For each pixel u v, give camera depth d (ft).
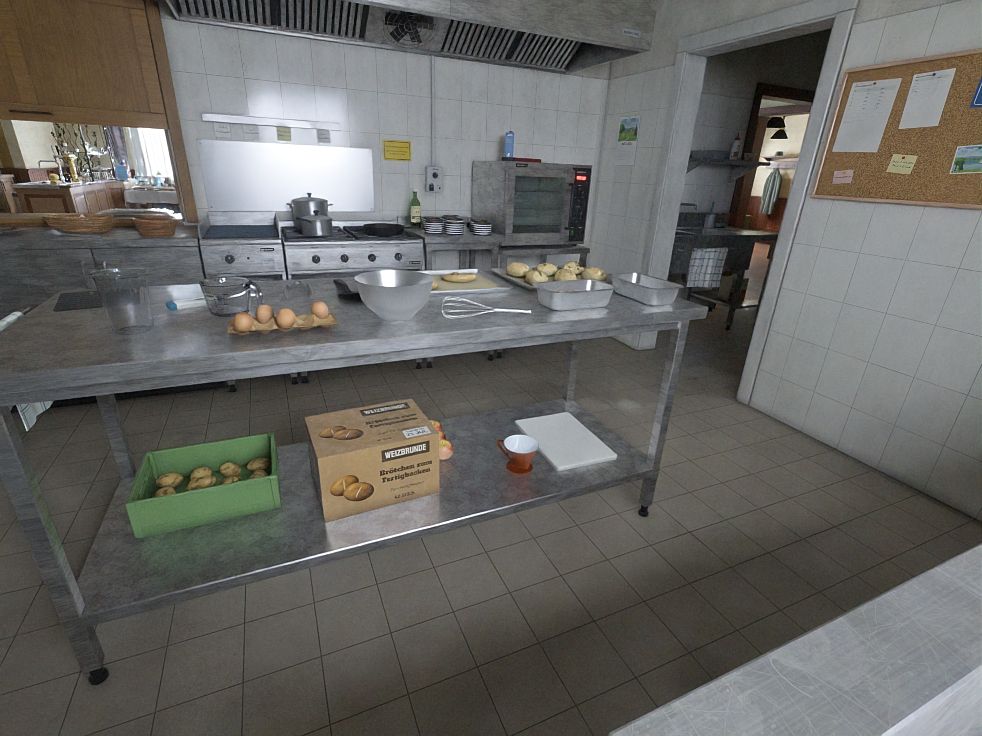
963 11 6.303
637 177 12.100
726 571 5.720
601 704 4.223
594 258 14.110
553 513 6.565
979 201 6.356
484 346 4.588
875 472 7.837
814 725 1.272
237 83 9.543
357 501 5.146
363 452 4.964
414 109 11.013
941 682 1.397
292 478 5.748
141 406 8.878
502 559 5.750
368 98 10.559
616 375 11.192
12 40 8.034
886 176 7.263
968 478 6.852
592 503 6.799
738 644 4.825
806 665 1.429
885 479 7.661
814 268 8.434
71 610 3.879
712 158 13.561
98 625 4.729
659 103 11.156
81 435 7.886
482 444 6.636
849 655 1.466
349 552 4.776
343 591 5.225
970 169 6.396
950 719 1.497
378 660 4.514
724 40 9.414
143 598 4.108
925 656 1.473
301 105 10.107
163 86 8.994
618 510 6.680
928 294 7.010
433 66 10.796
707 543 6.147
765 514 6.731
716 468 7.754
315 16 9.267
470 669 4.469
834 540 6.296
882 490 7.380
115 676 4.275
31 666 4.327
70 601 3.849
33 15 8.040
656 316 5.128
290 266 9.024
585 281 5.446
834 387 8.375
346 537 4.878
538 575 5.545
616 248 13.164
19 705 4.019
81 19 8.282
